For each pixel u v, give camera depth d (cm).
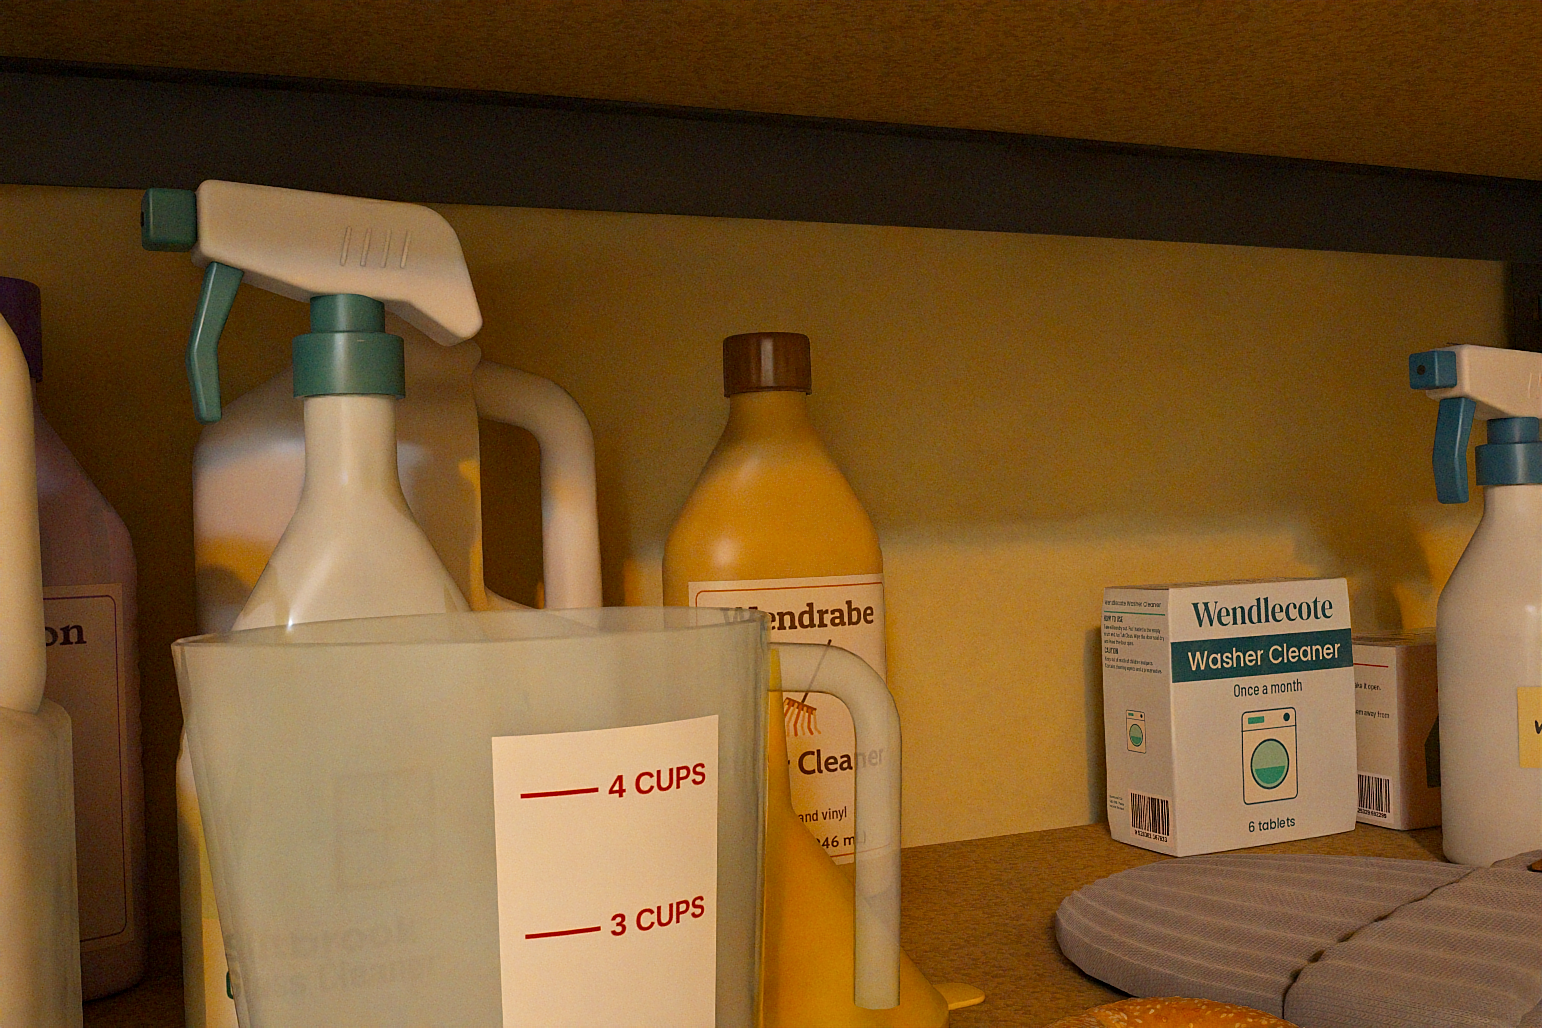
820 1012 45.7
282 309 69.7
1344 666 77.6
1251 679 75.0
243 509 56.5
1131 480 87.5
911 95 72.4
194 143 65.7
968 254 83.7
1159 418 88.3
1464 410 66.9
